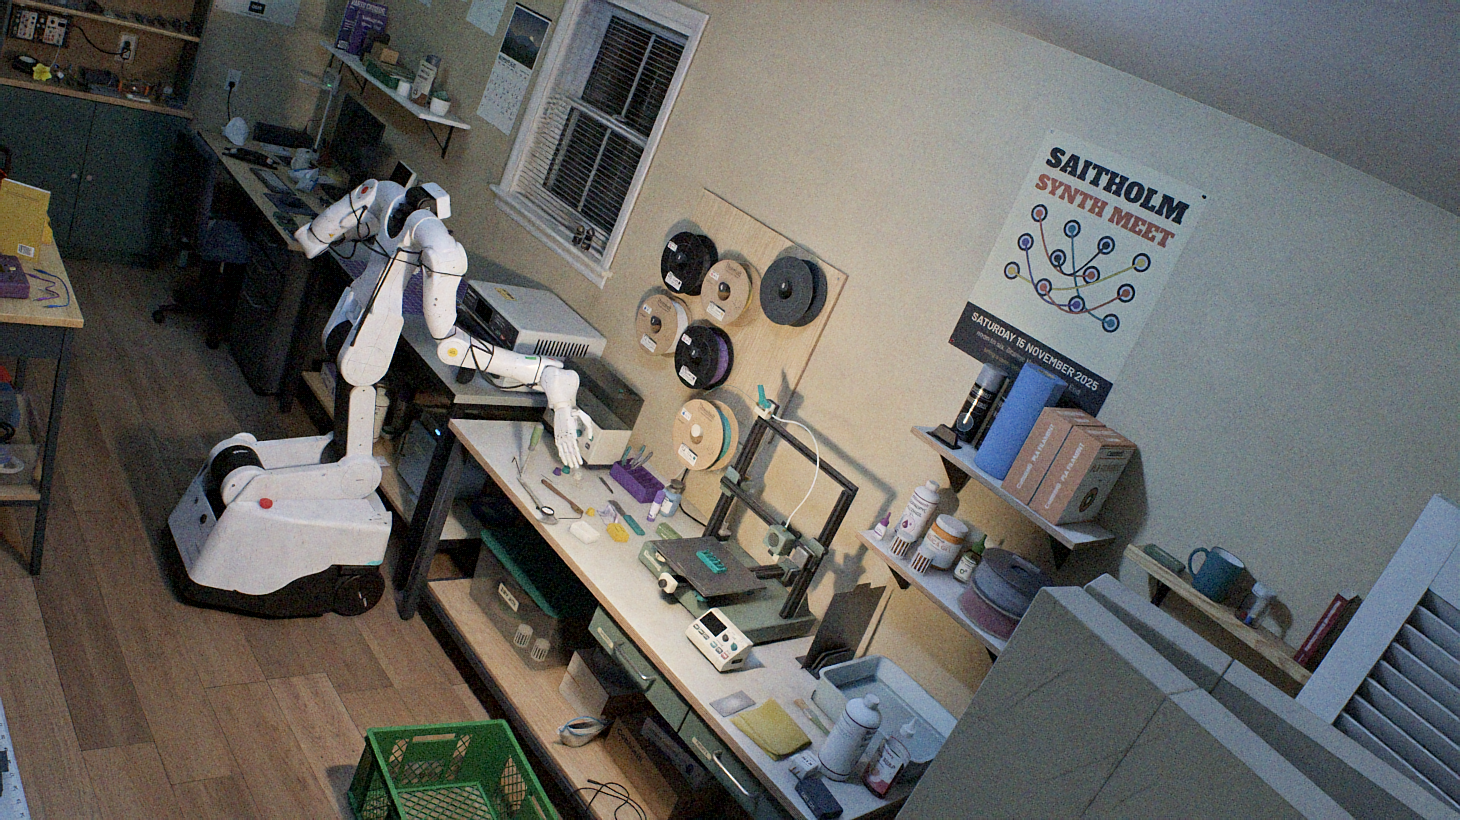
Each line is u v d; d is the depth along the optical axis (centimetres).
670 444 342.0
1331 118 161.5
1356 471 197.8
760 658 264.1
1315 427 204.0
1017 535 253.1
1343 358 200.3
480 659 314.3
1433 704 121.2
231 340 449.9
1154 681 33.2
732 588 263.8
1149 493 229.7
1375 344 195.7
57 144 438.7
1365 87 128.2
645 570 281.4
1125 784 33.3
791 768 225.3
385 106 493.7
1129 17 166.6
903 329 279.1
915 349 276.2
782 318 297.0
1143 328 231.8
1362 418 197.2
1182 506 224.1
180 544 305.2
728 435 287.4
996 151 260.1
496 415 414.1
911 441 276.2
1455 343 184.5
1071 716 35.2
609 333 365.9
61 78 434.3
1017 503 228.0
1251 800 29.8
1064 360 245.6
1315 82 141.9
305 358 438.3
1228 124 218.0
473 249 430.6
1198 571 213.4
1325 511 201.9
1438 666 122.3
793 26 309.6
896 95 282.4
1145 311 231.4
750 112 321.3
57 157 441.6
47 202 265.3
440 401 445.0
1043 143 250.6
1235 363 216.6
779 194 311.9
